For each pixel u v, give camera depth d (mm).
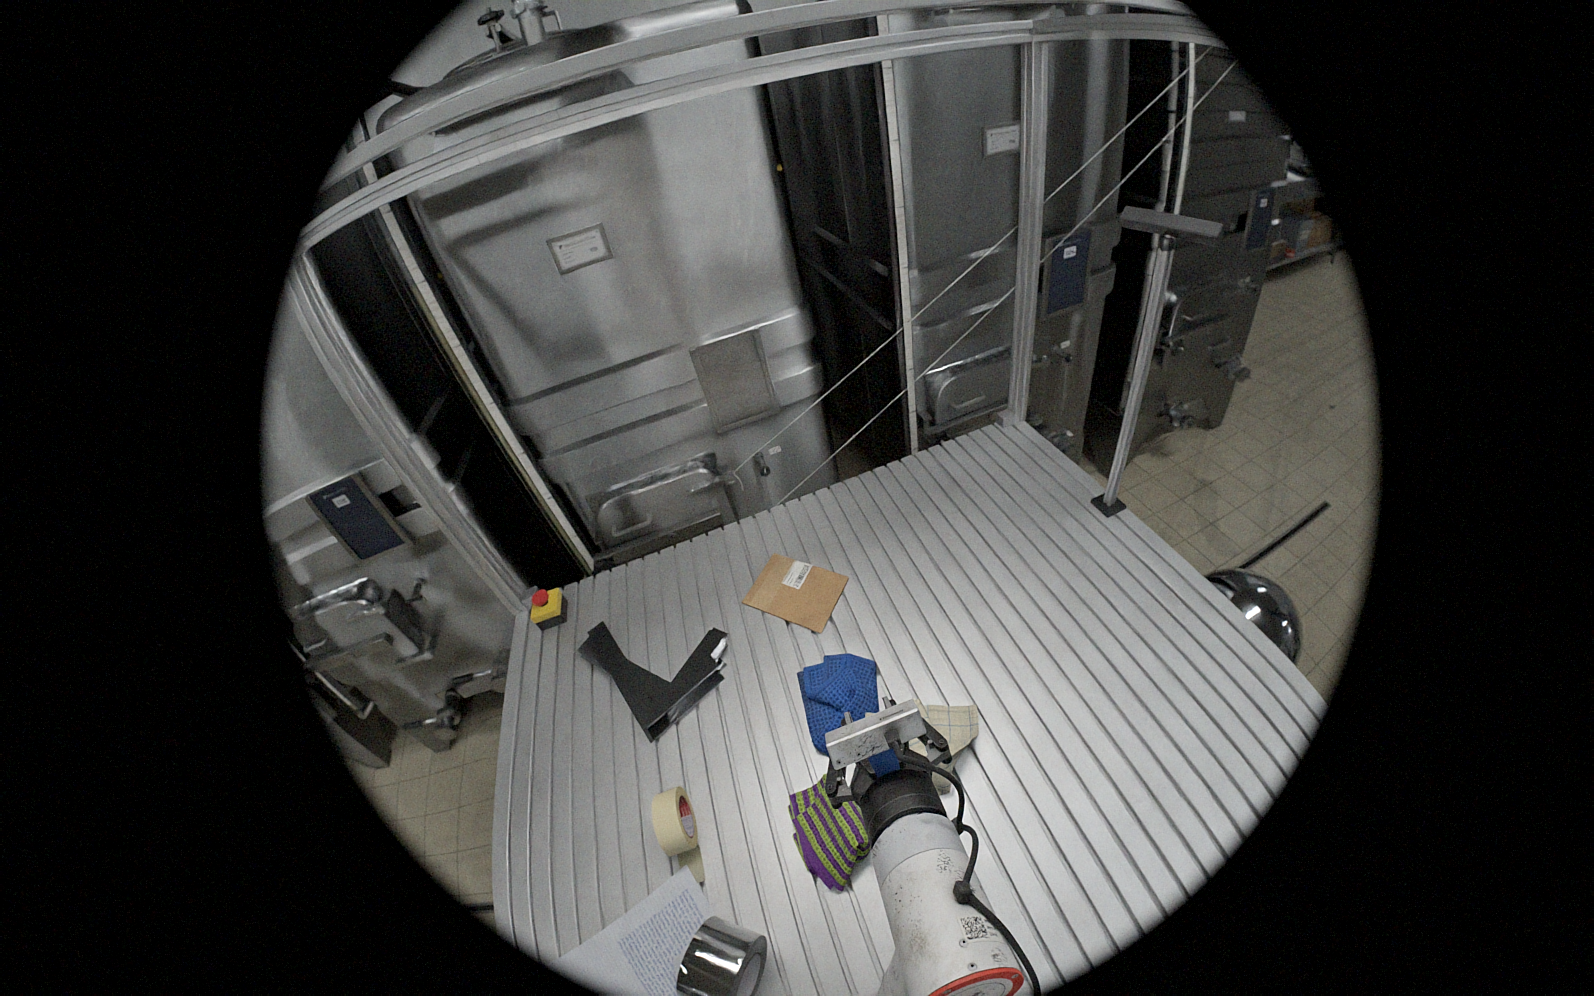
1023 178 1055
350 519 1178
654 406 1363
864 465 2793
